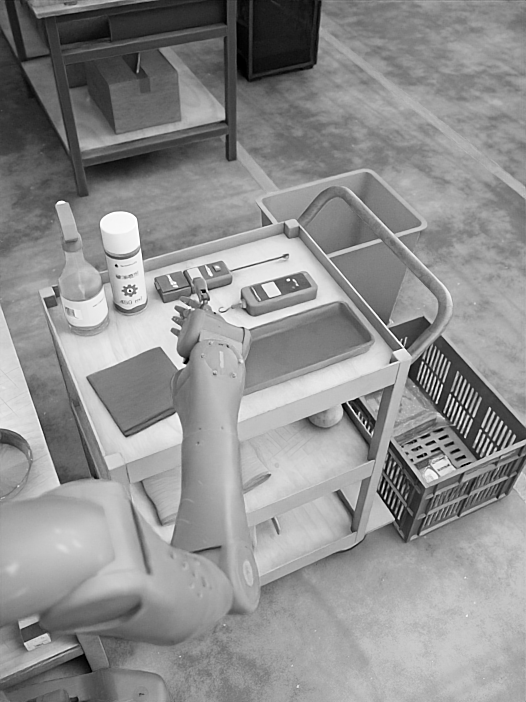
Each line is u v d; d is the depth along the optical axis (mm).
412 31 4239
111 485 612
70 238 1154
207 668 1678
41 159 3181
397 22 4327
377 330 1342
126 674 1305
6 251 2729
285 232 1539
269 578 1659
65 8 2419
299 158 3236
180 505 873
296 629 1747
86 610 563
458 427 2191
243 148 3283
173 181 3084
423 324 2131
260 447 1531
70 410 2202
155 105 2964
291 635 1736
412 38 4170
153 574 608
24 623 1503
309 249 1510
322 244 2242
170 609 636
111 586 554
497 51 4073
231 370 979
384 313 2182
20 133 3331
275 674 1672
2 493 1126
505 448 1786
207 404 939
